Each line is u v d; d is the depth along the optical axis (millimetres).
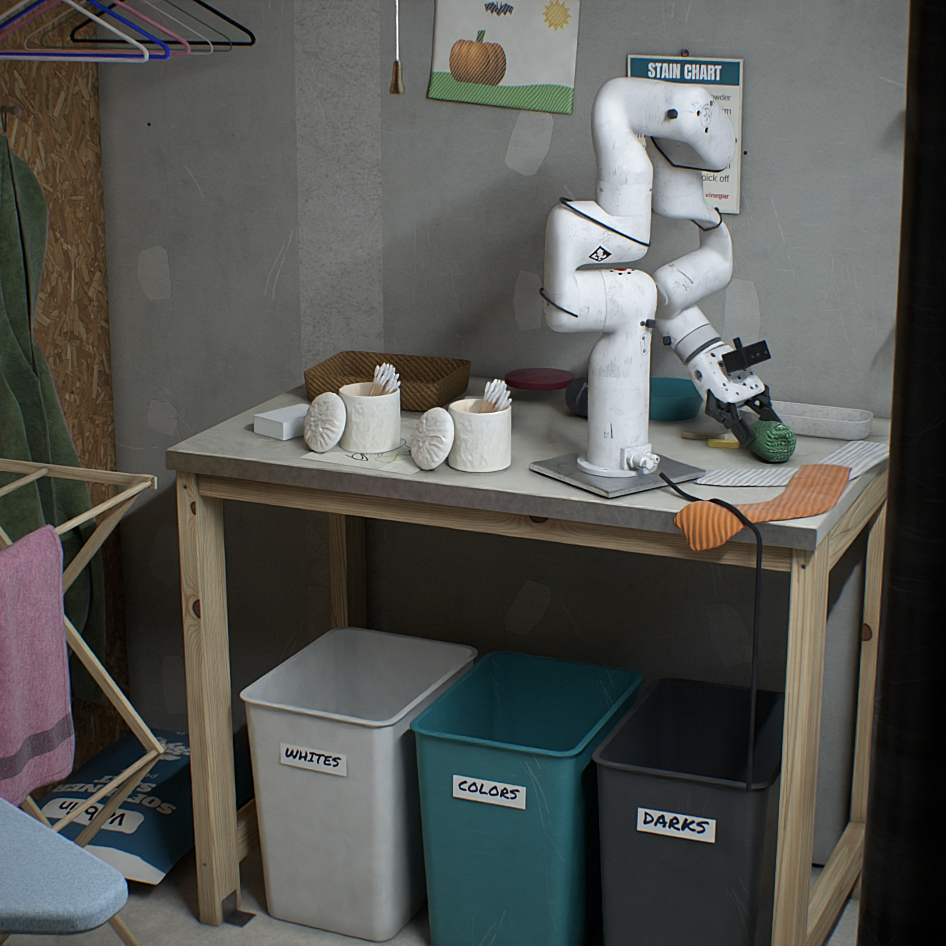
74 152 3916
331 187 3813
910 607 375
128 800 3813
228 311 3977
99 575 3887
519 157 3645
